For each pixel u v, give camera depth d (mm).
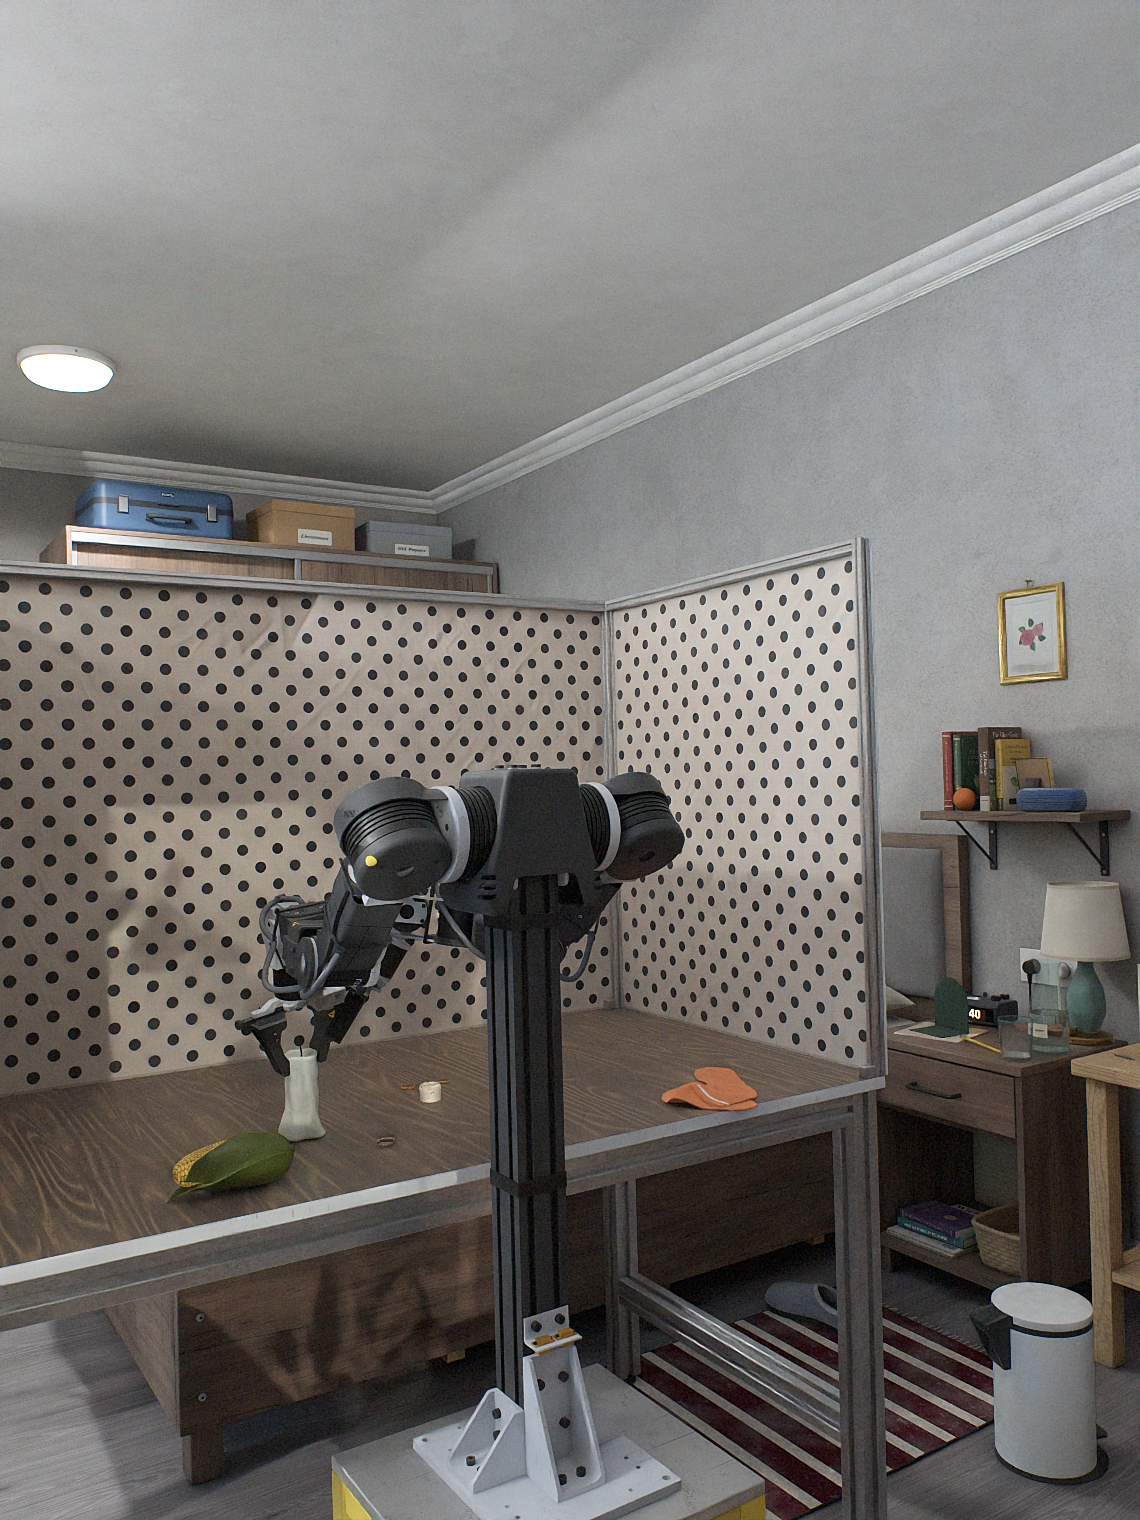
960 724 3200
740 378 3932
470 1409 1416
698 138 2598
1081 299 2879
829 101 2465
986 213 2982
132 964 1948
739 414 3938
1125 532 2792
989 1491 1993
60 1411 2330
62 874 1895
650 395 4262
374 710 2188
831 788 1928
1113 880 2829
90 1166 1487
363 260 3163
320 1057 1608
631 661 2402
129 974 1945
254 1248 1329
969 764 3058
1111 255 2811
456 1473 1260
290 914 1460
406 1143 1553
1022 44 2282
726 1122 1666
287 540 4849
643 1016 2342
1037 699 2999
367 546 5108
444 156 2646
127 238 2996
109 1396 2384
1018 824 3050
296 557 4782
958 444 3194
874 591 3452
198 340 3695
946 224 3038
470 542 5532
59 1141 1597
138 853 1958
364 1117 1679
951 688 3224
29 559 4809
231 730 2046
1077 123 2570
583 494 4729
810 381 3659
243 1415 2103
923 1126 3010
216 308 3452
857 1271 1809
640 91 2413
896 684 3387
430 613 2254
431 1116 1676
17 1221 1300
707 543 4086
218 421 4519
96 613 1934
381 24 2176
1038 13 2188
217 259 3131
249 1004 2049
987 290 3108
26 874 1867
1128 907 2797
